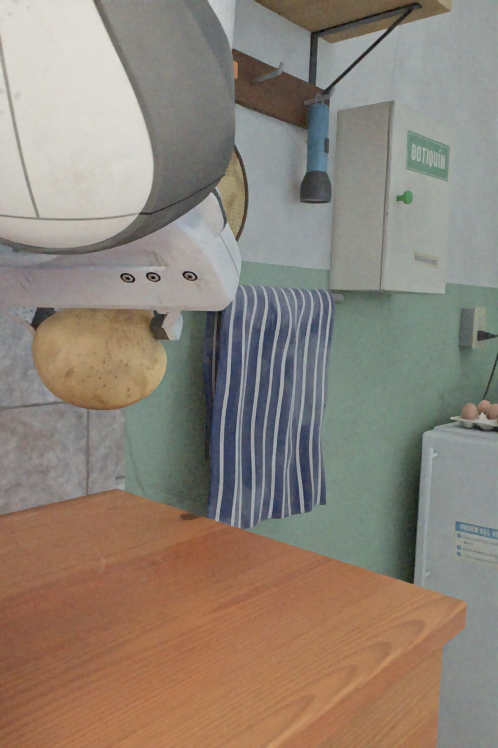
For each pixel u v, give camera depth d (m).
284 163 1.268
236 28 1.140
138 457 1.067
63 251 0.192
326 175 1.249
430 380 1.815
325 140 1.239
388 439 1.672
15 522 0.856
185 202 0.190
